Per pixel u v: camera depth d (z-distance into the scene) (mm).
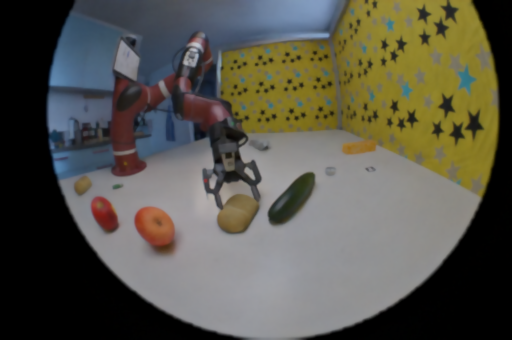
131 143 322
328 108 1236
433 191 105
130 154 306
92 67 337
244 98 1371
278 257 118
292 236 163
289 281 70
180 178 358
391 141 442
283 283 67
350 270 63
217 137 315
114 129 247
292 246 139
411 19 203
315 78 1252
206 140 1040
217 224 187
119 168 242
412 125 307
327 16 1491
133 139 343
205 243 130
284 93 1304
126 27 773
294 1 1241
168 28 1291
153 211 106
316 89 1253
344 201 235
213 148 305
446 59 111
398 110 396
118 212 85
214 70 3626
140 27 960
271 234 171
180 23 1293
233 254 119
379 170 323
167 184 299
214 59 2219
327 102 1237
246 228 186
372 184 265
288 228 185
